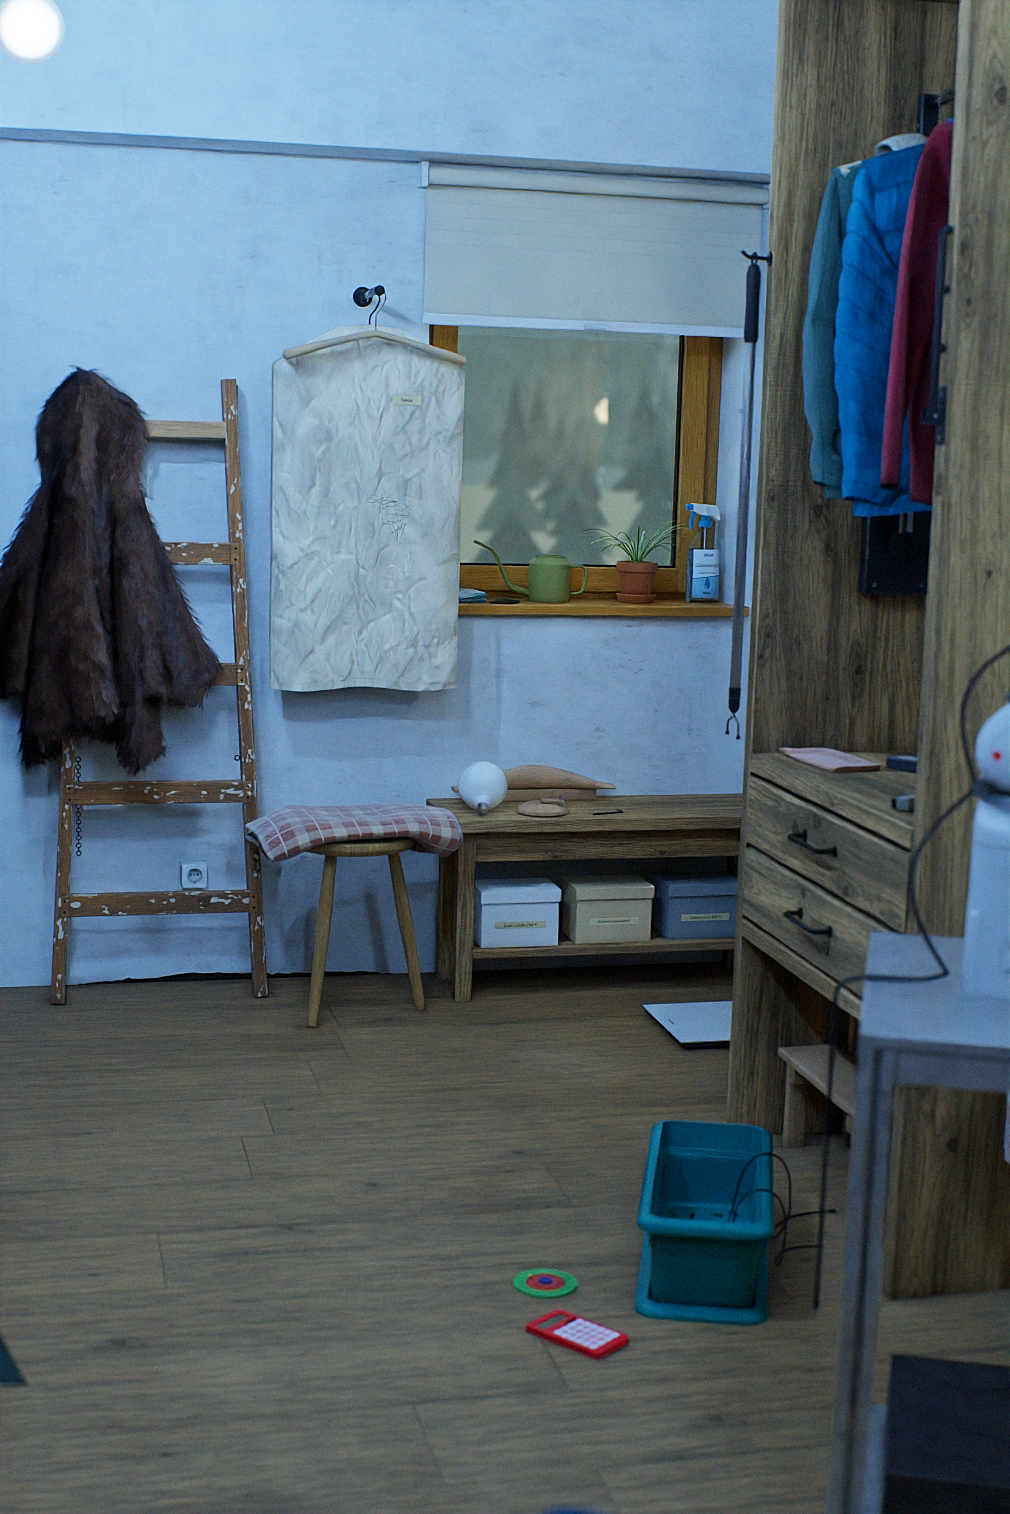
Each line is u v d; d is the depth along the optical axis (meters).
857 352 3.481
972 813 3.145
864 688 3.916
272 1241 3.424
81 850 4.908
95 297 4.699
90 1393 2.856
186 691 4.732
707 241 5.016
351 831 4.593
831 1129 4.060
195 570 4.862
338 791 5.039
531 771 5.082
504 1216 3.567
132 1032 4.583
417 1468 2.678
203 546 4.754
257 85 4.534
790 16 3.658
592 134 4.737
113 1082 4.229
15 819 4.856
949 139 3.166
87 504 4.606
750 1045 3.984
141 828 4.934
